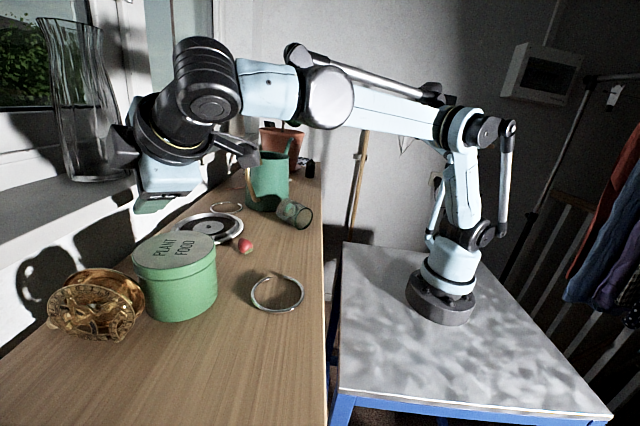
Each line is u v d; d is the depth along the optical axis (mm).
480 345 492
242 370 228
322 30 1048
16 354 207
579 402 394
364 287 624
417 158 1288
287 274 370
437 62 1110
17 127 298
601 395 2166
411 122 329
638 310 609
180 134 204
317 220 562
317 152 1260
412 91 352
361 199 1371
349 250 784
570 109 1206
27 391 182
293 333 275
